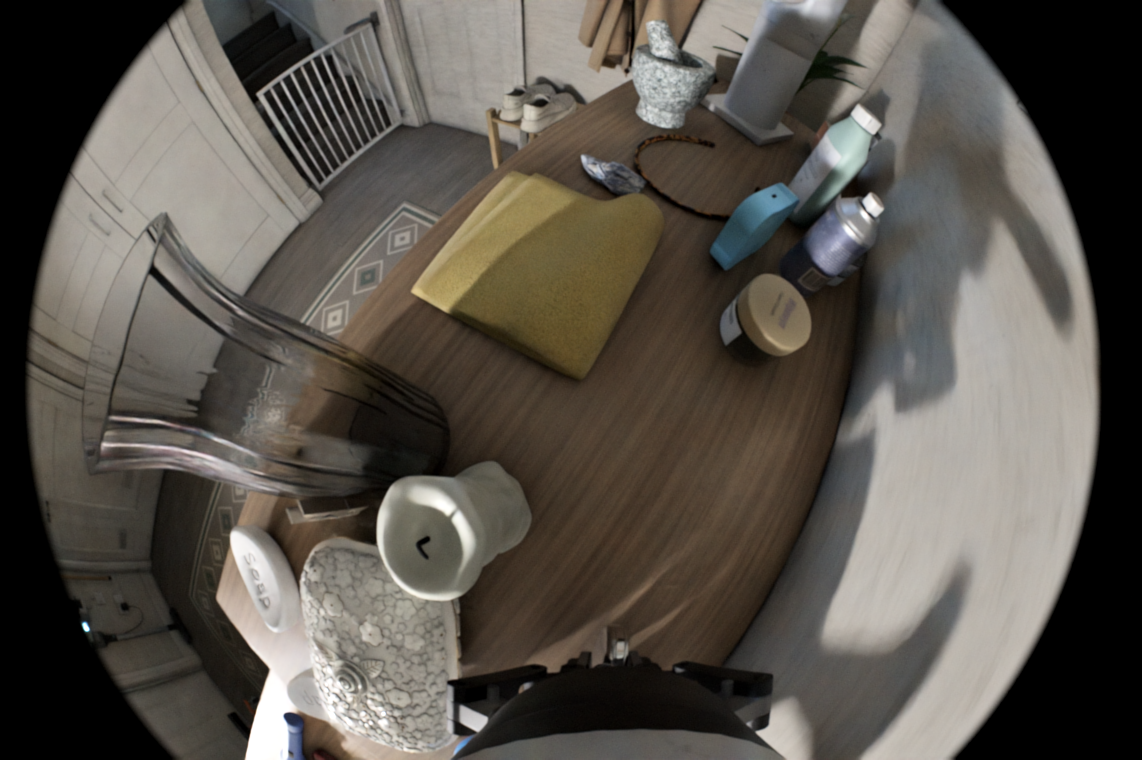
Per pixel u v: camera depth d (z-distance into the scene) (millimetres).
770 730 94
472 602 190
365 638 114
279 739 140
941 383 124
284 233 1187
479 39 837
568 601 193
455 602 166
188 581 721
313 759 131
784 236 281
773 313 194
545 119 837
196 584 727
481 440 219
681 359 239
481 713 77
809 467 221
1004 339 65
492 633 184
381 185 1308
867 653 82
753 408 232
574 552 202
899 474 138
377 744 139
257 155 762
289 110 1029
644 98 289
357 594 124
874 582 112
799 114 547
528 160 290
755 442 225
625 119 319
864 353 236
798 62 196
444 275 238
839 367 245
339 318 1110
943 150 114
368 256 1186
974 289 97
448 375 230
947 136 99
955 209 114
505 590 194
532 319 213
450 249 244
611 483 215
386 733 96
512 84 1033
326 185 1325
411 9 694
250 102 543
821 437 227
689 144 312
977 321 93
